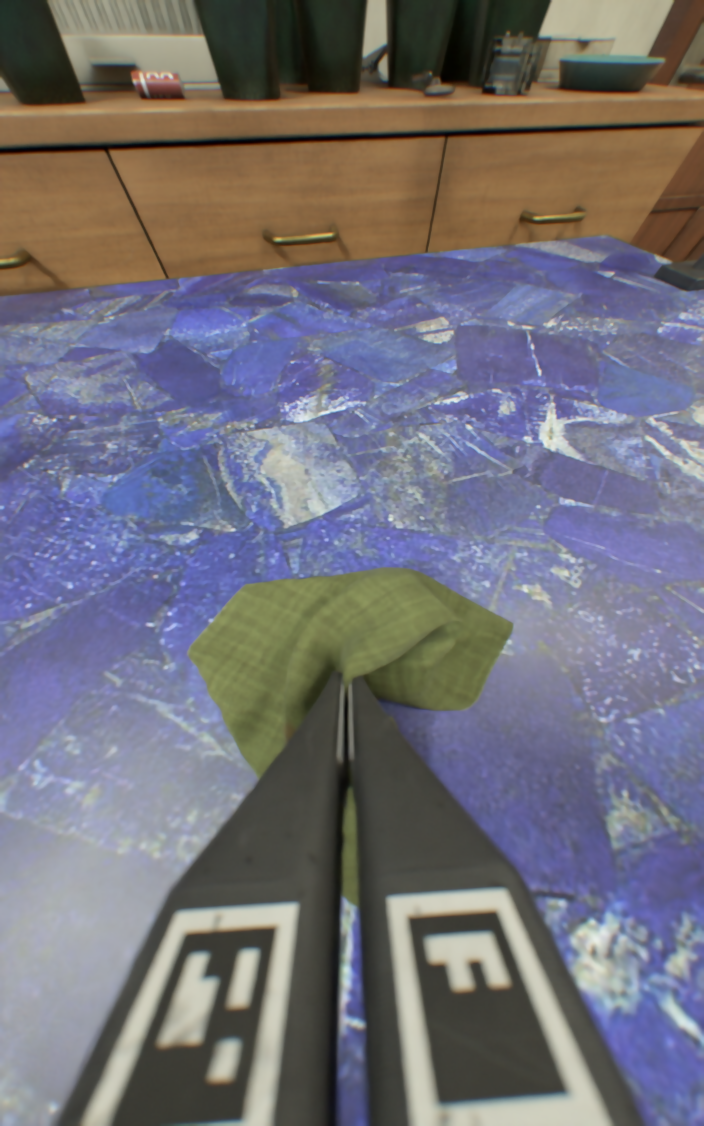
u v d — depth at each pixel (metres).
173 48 0.325
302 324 0.290
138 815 0.110
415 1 0.316
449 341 0.276
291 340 0.275
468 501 0.184
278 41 0.358
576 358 0.263
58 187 0.305
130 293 0.320
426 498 0.185
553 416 0.224
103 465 0.197
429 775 0.057
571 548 0.168
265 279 0.340
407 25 0.328
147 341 0.273
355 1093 0.082
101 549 0.165
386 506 0.181
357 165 0.341
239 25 0.268
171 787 0.114
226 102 0.299
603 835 0.108
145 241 0.354
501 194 0.395
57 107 0.275
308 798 0.052
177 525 0.174
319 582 0.151
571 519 0.177
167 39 0.320
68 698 0.129
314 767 0.060
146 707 0.127
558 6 0.430
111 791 0.114
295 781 0.056
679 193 0.675
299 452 0.204
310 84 0.338
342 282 0.337
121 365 0.254
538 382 0.245
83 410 0.224
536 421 0.221
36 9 0.244
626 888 0.102
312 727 0.073
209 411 0.224
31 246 0.336
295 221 0.370
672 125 0.400
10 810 0.111
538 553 0.166
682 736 0.123
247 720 0.121
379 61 0.394
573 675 0.135
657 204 0.680
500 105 0.326
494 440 0.211
